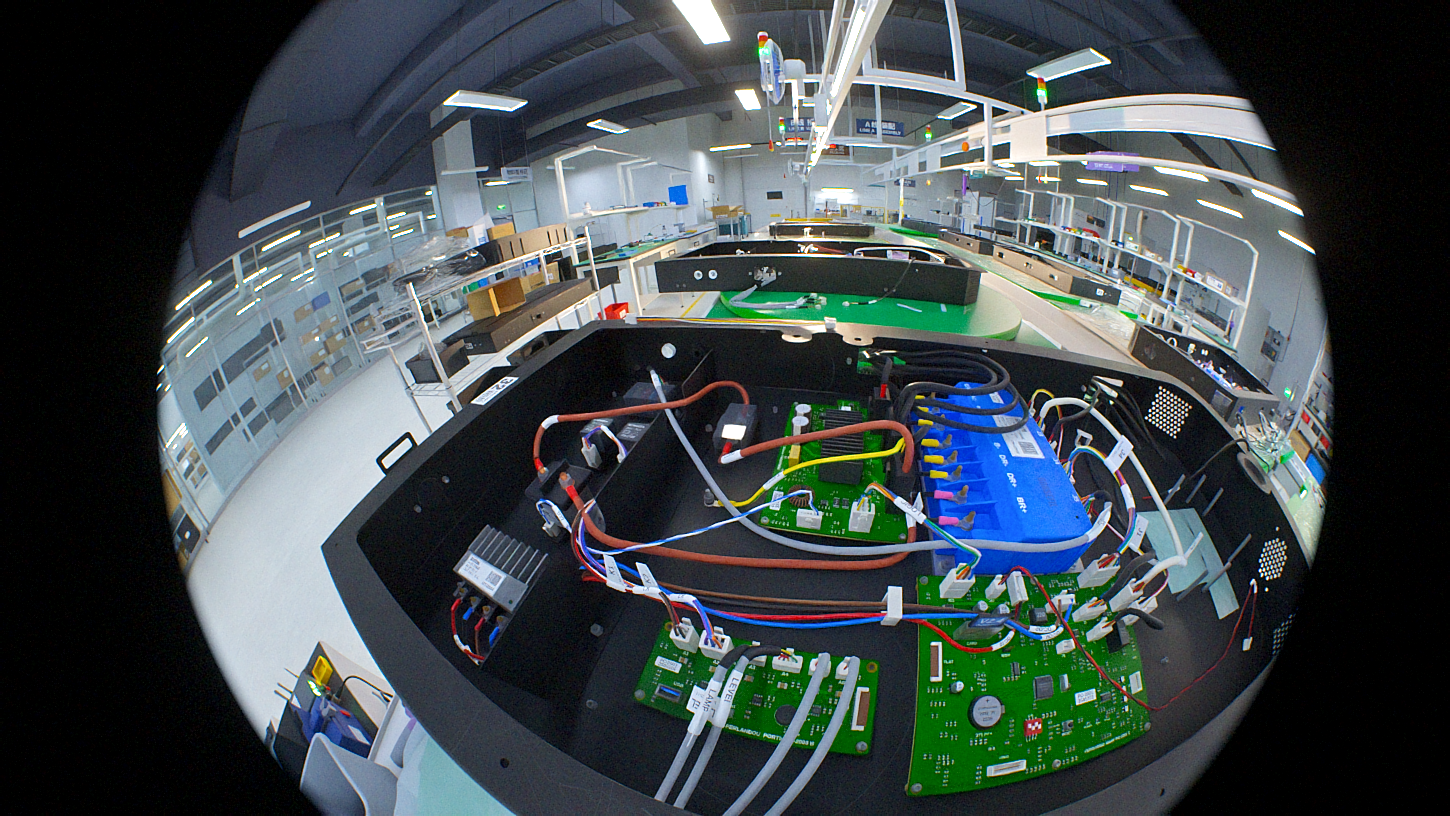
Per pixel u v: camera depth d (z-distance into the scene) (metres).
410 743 0.135
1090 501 0.170
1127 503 0.140
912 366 0.359
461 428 0.241
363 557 0.116
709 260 0.877
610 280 3.390
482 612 0.177
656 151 7.346
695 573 0.232
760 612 0.203
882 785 0.096
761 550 0.247
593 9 2.261
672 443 0.315
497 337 1.231
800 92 1.091
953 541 0.158
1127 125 0.475
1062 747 0.068
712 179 9.696
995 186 9.431
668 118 6.146
